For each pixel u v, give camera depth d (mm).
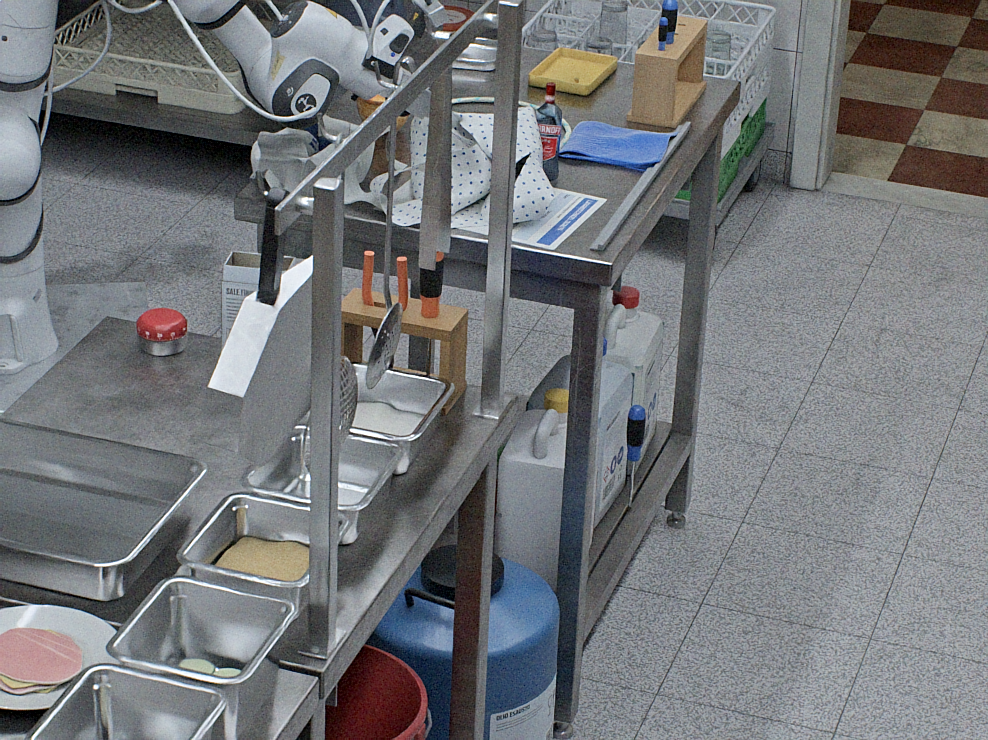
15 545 3001
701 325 4726
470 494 3533
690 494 4921
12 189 3751
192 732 2725
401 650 3906
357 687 3721
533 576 4069
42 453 3247
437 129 3258
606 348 4504
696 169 4595
